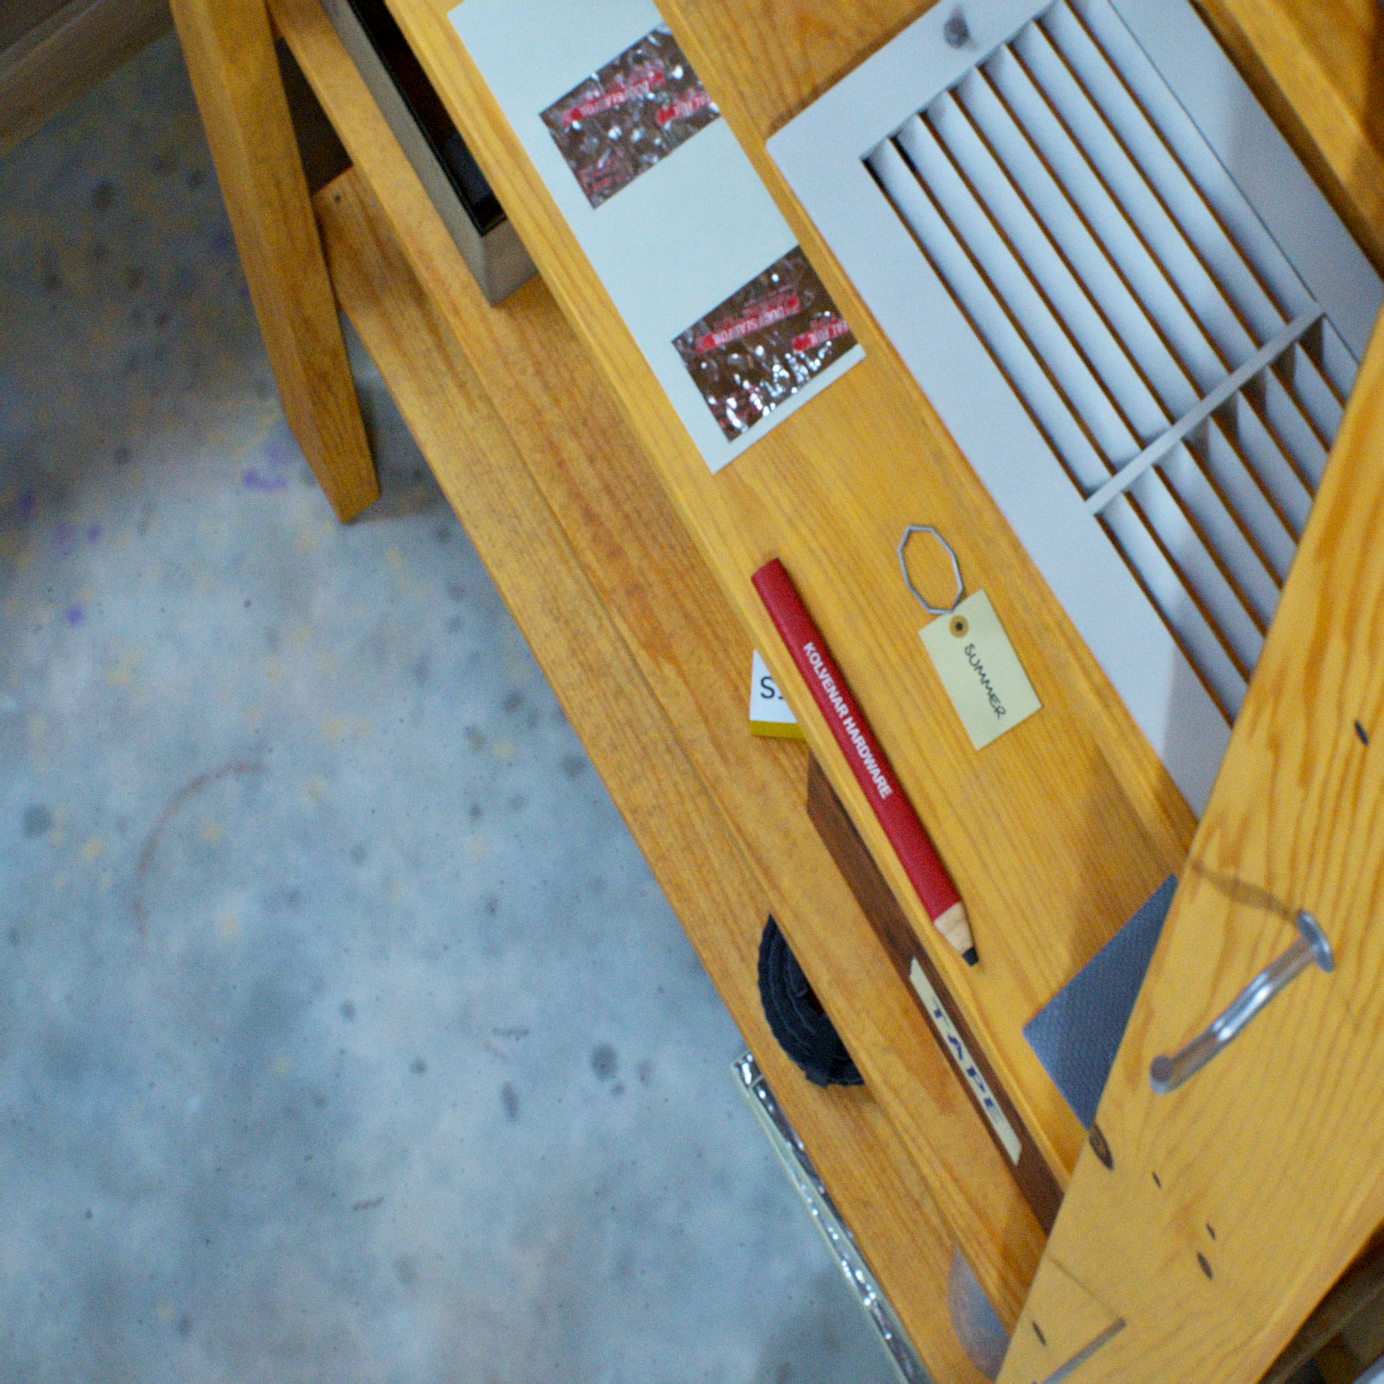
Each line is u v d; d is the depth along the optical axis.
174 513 2.397
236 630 2.370
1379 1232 1.609
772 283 1.428
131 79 2.503
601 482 1.729
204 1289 2.232
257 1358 2.218
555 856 2.319
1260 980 0.737
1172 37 1.027
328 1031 2.284
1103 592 0.973
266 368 2.430
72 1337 2.222
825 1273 2.231
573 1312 2.225
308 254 2.058
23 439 2.416
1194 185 1.019
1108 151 1.019
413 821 2.327
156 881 2.316
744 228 1.436
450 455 2.082
